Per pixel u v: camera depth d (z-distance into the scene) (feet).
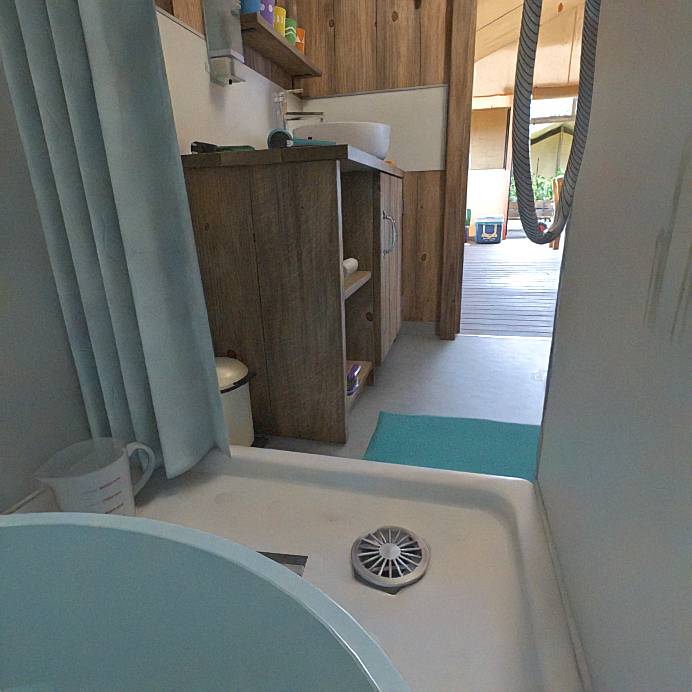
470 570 2.078
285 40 4.747
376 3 5.742
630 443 1.228
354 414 4.457
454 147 5.844
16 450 2.408
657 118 1.162
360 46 5.921
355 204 4.513
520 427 4.045
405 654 1.703
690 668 0.878
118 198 2.131
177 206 2.459
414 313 6.900
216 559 1.345
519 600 1.900
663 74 1.139
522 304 8.847
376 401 4.731
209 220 3.564
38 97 2.085
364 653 1.032
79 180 2.277
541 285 10.672
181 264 2.534
